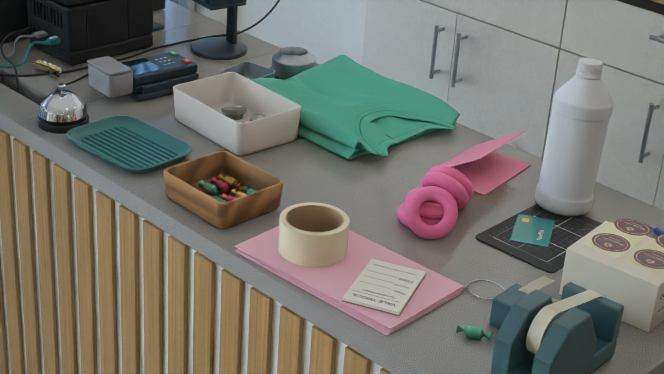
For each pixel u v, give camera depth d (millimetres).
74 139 1848
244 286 1604
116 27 2200
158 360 1808
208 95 2012
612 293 1496
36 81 2093
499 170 1876
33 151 1916
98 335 1942
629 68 2954
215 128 1887
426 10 3388
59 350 2060
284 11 4345
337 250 1561
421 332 1448
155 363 1817
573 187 1720
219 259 1615
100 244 1839
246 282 1598
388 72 3566
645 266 1488
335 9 4148
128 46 2236
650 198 3015
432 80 3446
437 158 1908
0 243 2113
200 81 1990
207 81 2000
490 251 1642
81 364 1996
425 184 1723
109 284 1853
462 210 1749
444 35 3365
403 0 3442
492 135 3338
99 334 1938
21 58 2189
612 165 3071
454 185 1695
